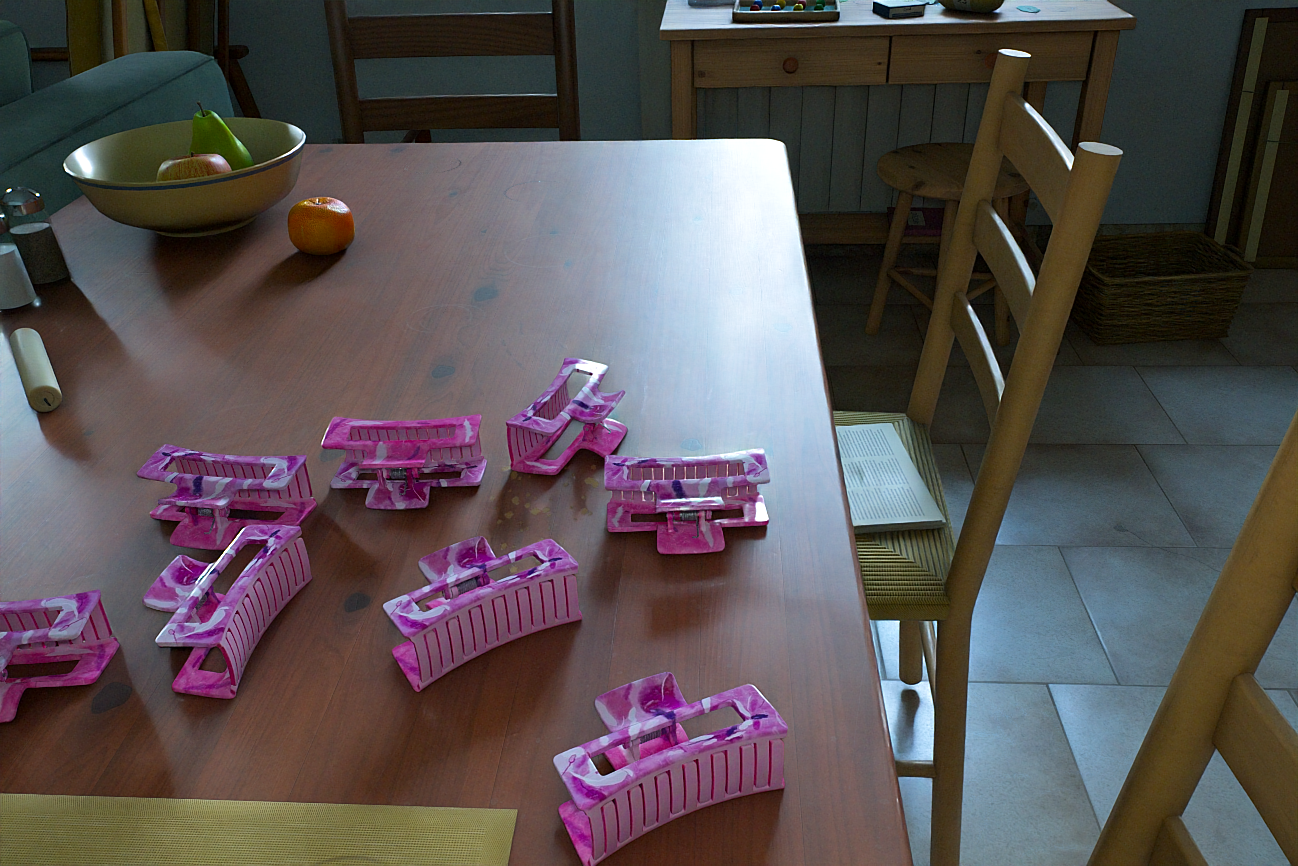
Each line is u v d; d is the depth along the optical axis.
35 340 0.851
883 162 2.228
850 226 2.677
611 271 0.990
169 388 0.818
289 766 0.496
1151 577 1.763
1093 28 2.063
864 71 2.156
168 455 0.665
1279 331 2.506
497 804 0.474
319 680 0.544
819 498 0.667
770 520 0.649
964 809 1.380
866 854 0.447
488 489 0.687
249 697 0.535
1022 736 1.481
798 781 0.480
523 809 0.471
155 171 1.183
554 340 0.870
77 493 0.698
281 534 0.590
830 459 0.705
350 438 0.705
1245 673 0.556
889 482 1.189
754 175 1.217
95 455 0.737
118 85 1.503
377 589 0.604
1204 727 0.576
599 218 1.112
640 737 0.480
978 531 1.001
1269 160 2.705
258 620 0.563
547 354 0.848
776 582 0.599
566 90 1.620
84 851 0.457
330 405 0.788
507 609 0.550
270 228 1.114
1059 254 0.861
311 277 0.998
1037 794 1.397
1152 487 1.981
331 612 0.588
